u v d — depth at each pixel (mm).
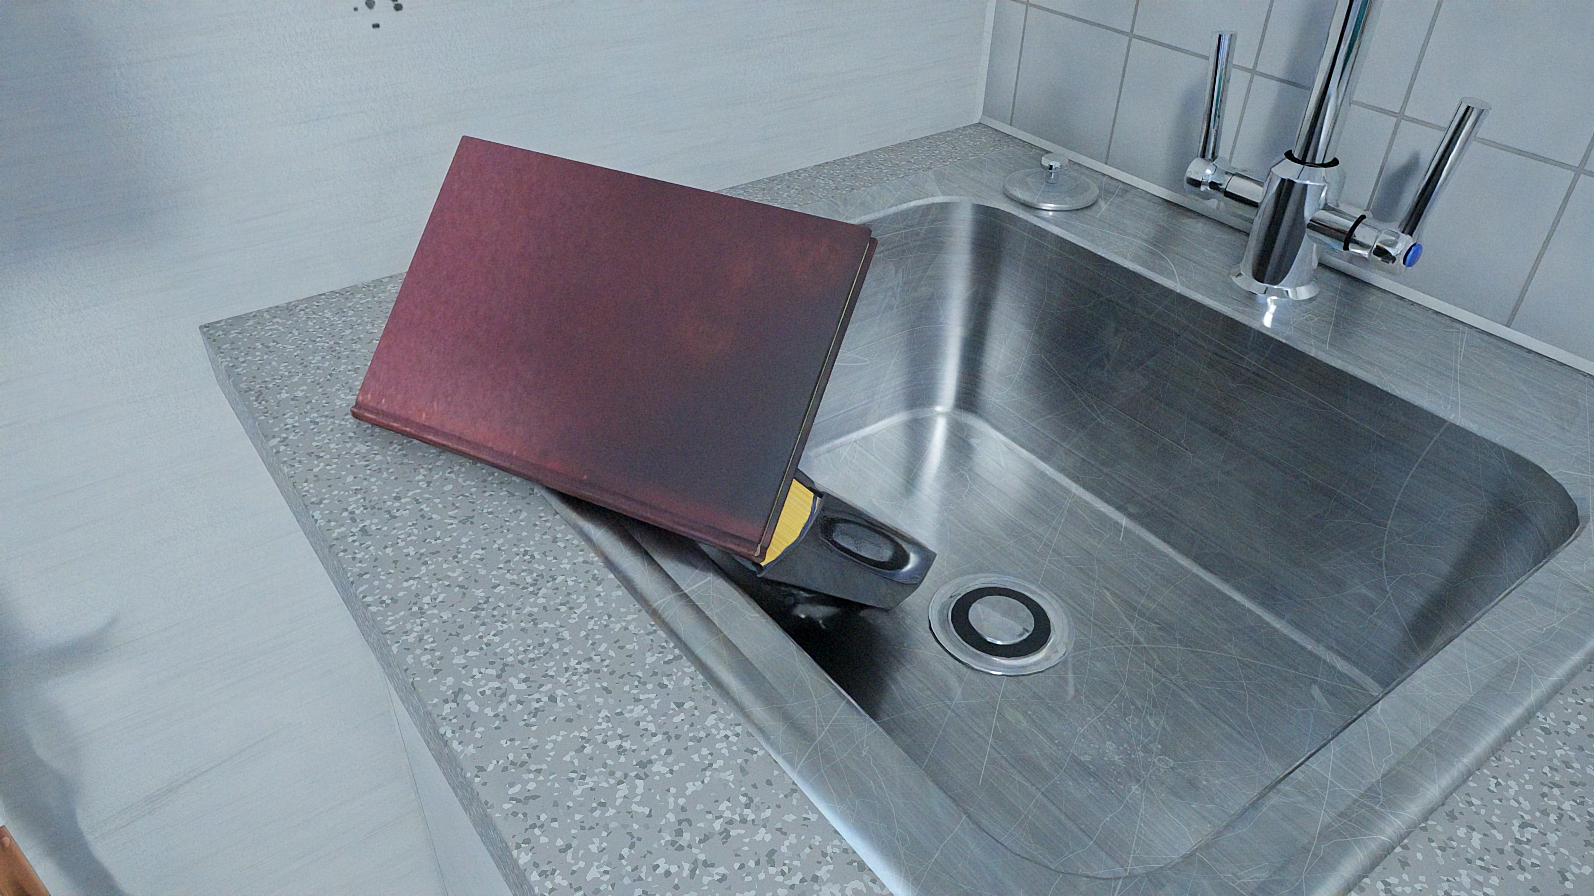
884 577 605
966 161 835
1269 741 610
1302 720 623
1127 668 652
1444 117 626
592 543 472
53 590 659
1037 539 746
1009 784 583
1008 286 793
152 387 636
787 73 797
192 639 731
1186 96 755
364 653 824
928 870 346
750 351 471
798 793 373
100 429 630
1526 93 589
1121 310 718
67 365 603
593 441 485
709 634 427
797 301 469
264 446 547
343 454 523
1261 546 682
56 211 565
